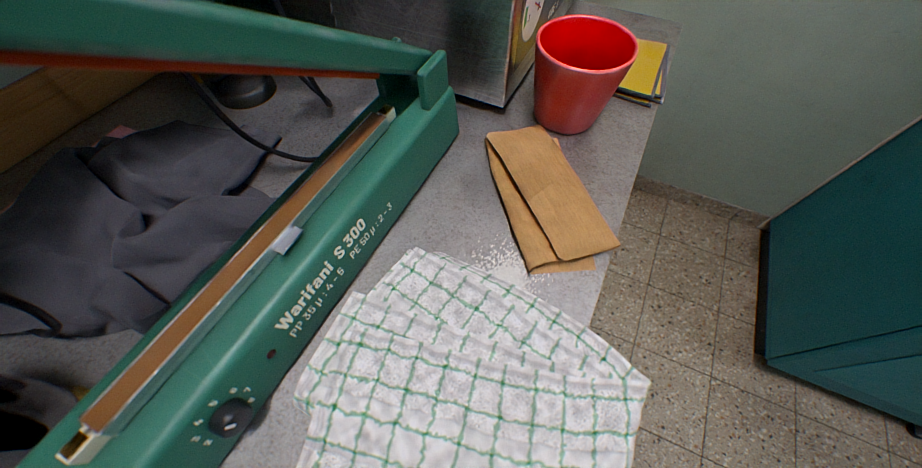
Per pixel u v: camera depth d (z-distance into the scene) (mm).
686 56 1008
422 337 260
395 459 221
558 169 356
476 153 397
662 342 1154
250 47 166
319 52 204
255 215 327
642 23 545
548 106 381
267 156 393
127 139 369
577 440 223
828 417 1041
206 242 321
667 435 1015
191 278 312
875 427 1029
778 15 851
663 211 1433
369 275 317
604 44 383
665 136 1241
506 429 220
